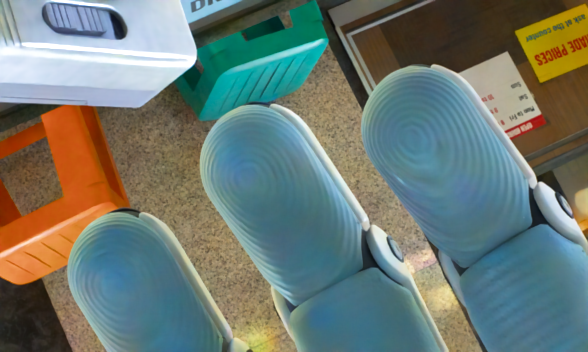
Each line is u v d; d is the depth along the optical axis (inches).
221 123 6.08
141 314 5.85
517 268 5.63
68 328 110.85
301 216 5.98
